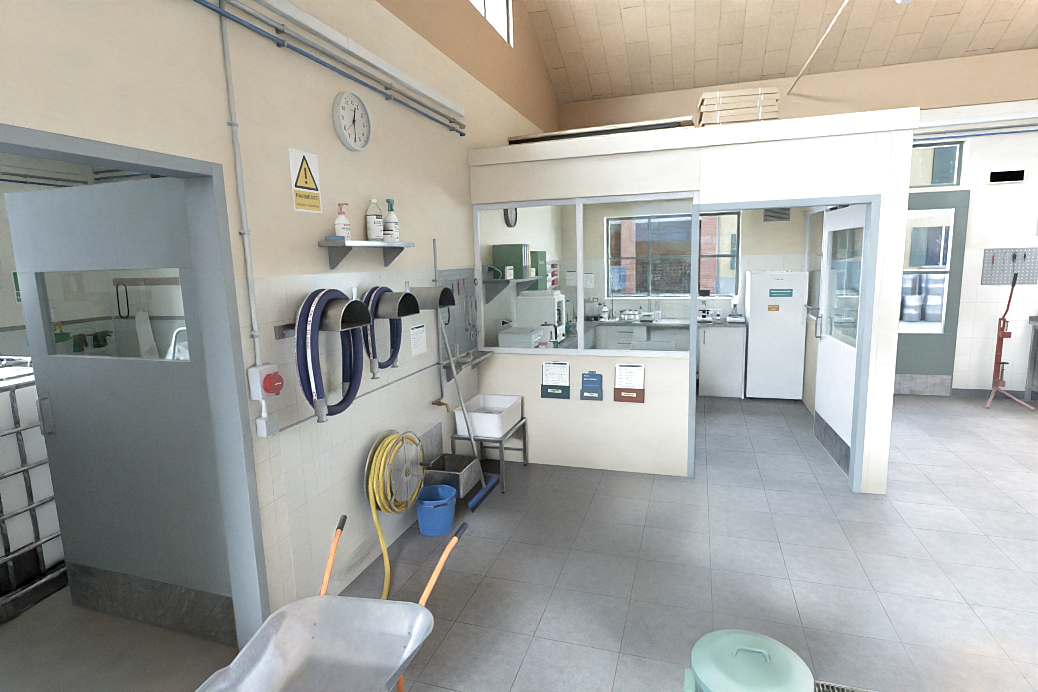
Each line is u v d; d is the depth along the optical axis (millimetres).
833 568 3044
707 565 3109
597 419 4497
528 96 6004
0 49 1480
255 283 2349
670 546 3322
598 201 4261
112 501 2669
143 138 1864
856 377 3943
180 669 2424
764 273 6254
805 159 3760
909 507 3728
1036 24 5465
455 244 4274
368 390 3176
